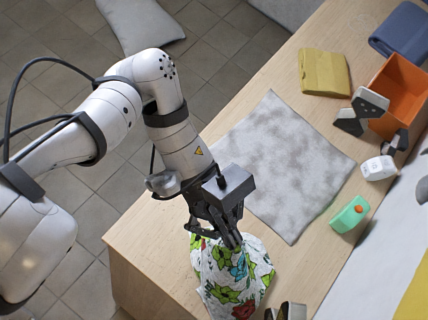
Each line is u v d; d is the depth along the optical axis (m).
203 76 2.266
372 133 1.202
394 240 0.848
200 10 2.459
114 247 0.941
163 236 0.971
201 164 0.694
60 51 2.171
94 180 1.916
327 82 1.215
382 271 0.793
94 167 1.942
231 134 1.112
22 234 0.404
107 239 0.946
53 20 2.244
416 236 0.766
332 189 1.097
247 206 1.034
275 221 1.031
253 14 2.521
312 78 1.211
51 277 1.713
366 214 1.090
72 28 2.244
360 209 0.992
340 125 1.175
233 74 2.307
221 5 2.505
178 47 2.317
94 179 1.918
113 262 1.070
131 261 0.935
